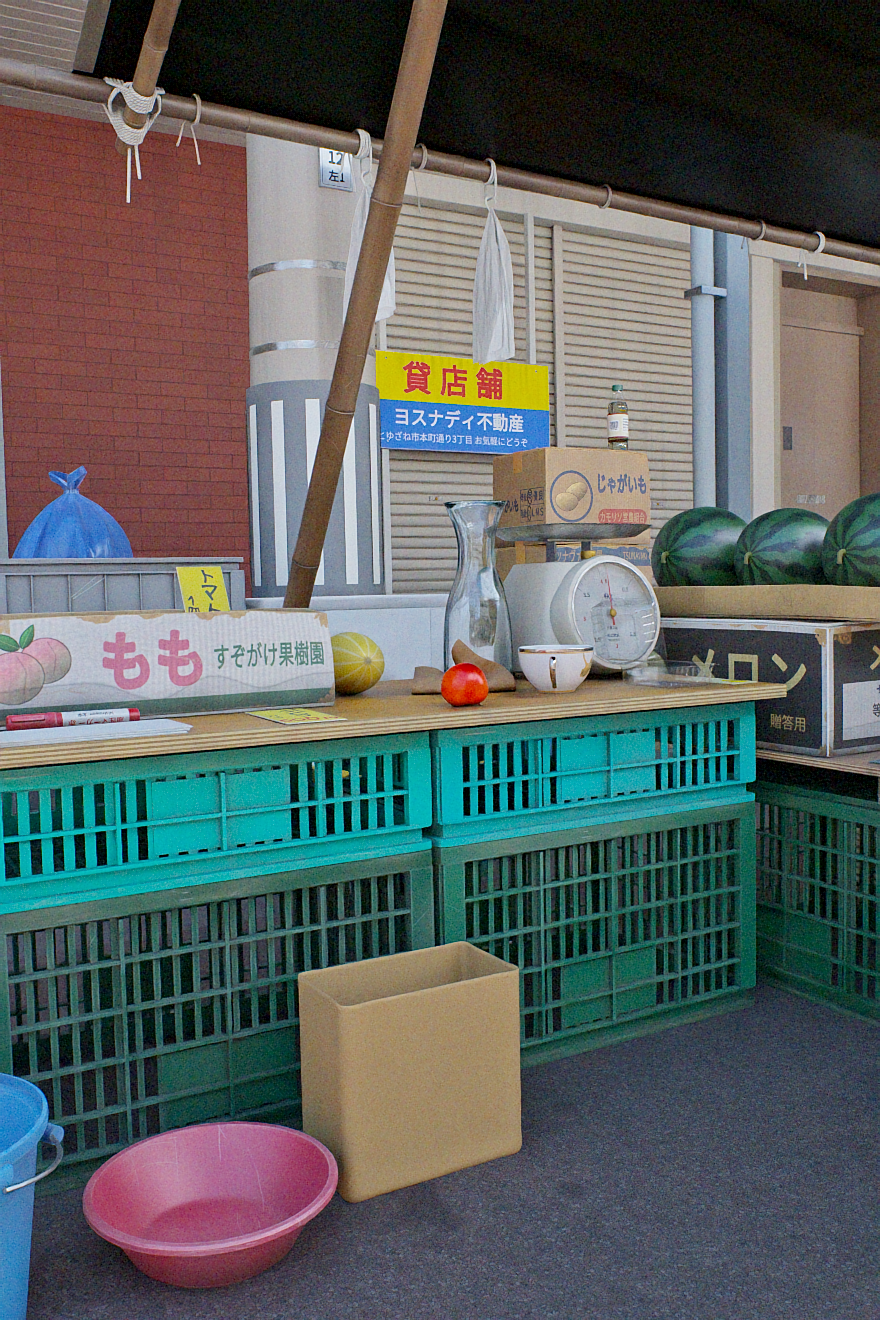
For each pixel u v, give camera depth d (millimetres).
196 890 1226
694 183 3162
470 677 1358
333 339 2944
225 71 2539
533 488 3507
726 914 1626
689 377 7326
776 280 7575
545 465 3450
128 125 2521
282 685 1379
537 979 1467
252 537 3061
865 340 8407
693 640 1805
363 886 1528
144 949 1565
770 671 1671
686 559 1918
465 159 2931
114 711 1244
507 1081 1223
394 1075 1155
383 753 1344
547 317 6758
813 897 2079
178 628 1311
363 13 2441
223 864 1251
